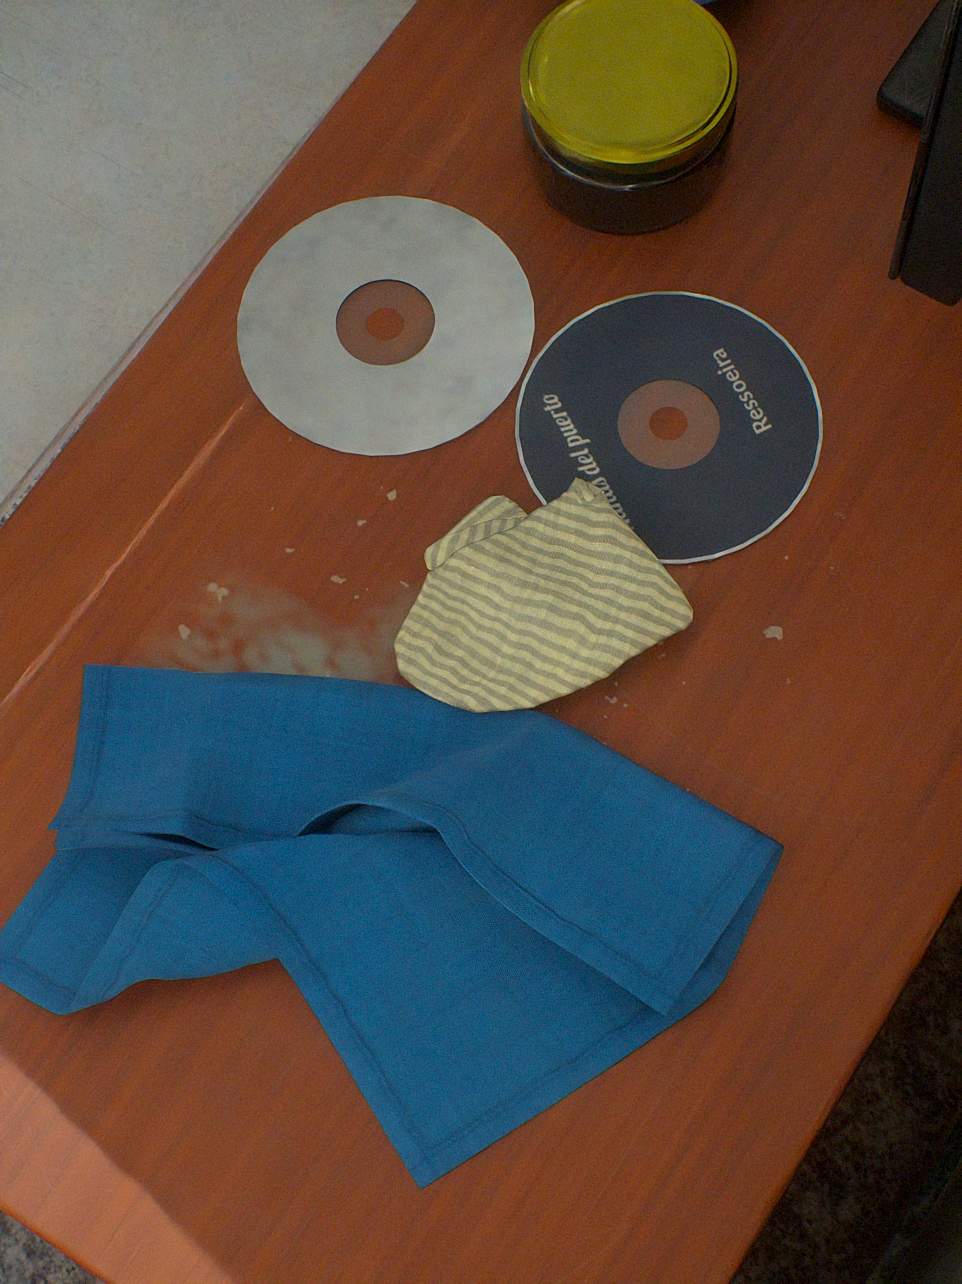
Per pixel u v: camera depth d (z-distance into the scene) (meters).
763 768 0.808
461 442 0.865
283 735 0.813
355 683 0.820
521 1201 0.753
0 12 1.412
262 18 1.399
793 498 0.846
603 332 0.878
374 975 0.782
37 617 0.845
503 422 0.867
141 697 0.826
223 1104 0.770
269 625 0.839
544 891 0.773
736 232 0.895
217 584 0.846
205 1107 0.770
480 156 0.915
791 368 0.868
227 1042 0.778
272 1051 0.777
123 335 1.315
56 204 1.353
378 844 0.777
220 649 0.836
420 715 0.815
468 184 0.910
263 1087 0.772
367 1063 0.771
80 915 0.797
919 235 0.767
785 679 0.821
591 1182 0.754
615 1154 0.757
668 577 0.824
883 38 0.928
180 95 1.380
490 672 0.819
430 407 0.869
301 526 0.854
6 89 1.388
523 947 0.784
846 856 0.794
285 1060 0.775
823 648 0.824
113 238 1.342
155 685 0.828
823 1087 0.762
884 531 0.841
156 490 0.863
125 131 1.371
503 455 0.862
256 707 0.814
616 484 0.852
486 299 0.886
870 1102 1.352
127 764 0.815
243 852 0.769
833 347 0.873
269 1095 0.771
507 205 0.905
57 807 0.815
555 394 0.868
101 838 0.780
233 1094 0.771
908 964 0.778
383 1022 0.777
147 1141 0.766
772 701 0.817
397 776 0.809
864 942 0.781
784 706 0.816
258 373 0.878
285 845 0.773
